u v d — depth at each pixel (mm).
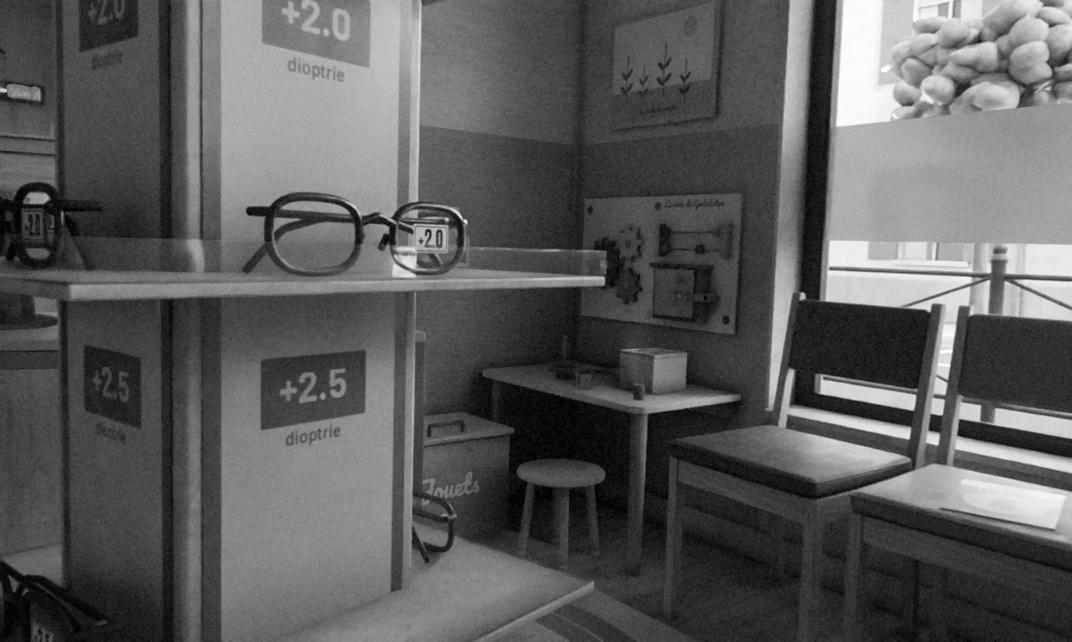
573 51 3157
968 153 2223
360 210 474
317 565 469
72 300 283
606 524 2881
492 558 575
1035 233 2100
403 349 506
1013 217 2139
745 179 2603
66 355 483
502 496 2692
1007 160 2147
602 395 2520
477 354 2993
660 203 2864
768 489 1895
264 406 435
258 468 435
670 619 2152
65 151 472
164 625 421
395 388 504
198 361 406
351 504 484
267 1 420
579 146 3207
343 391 474
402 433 511
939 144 2282
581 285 506
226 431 420
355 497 486
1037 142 2091
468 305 2952
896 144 2378
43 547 569
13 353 1201
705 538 2749
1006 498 1676
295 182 440
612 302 3063
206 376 409
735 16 2617
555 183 3153
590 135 3157
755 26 2560
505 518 2707
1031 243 2108
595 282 516
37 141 2079
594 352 3170
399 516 514
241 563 432
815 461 1942
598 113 3119
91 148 451
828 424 2364
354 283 374
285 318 441
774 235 2525
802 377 2612
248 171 418
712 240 2691
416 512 576
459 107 2864
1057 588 1445
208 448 413
